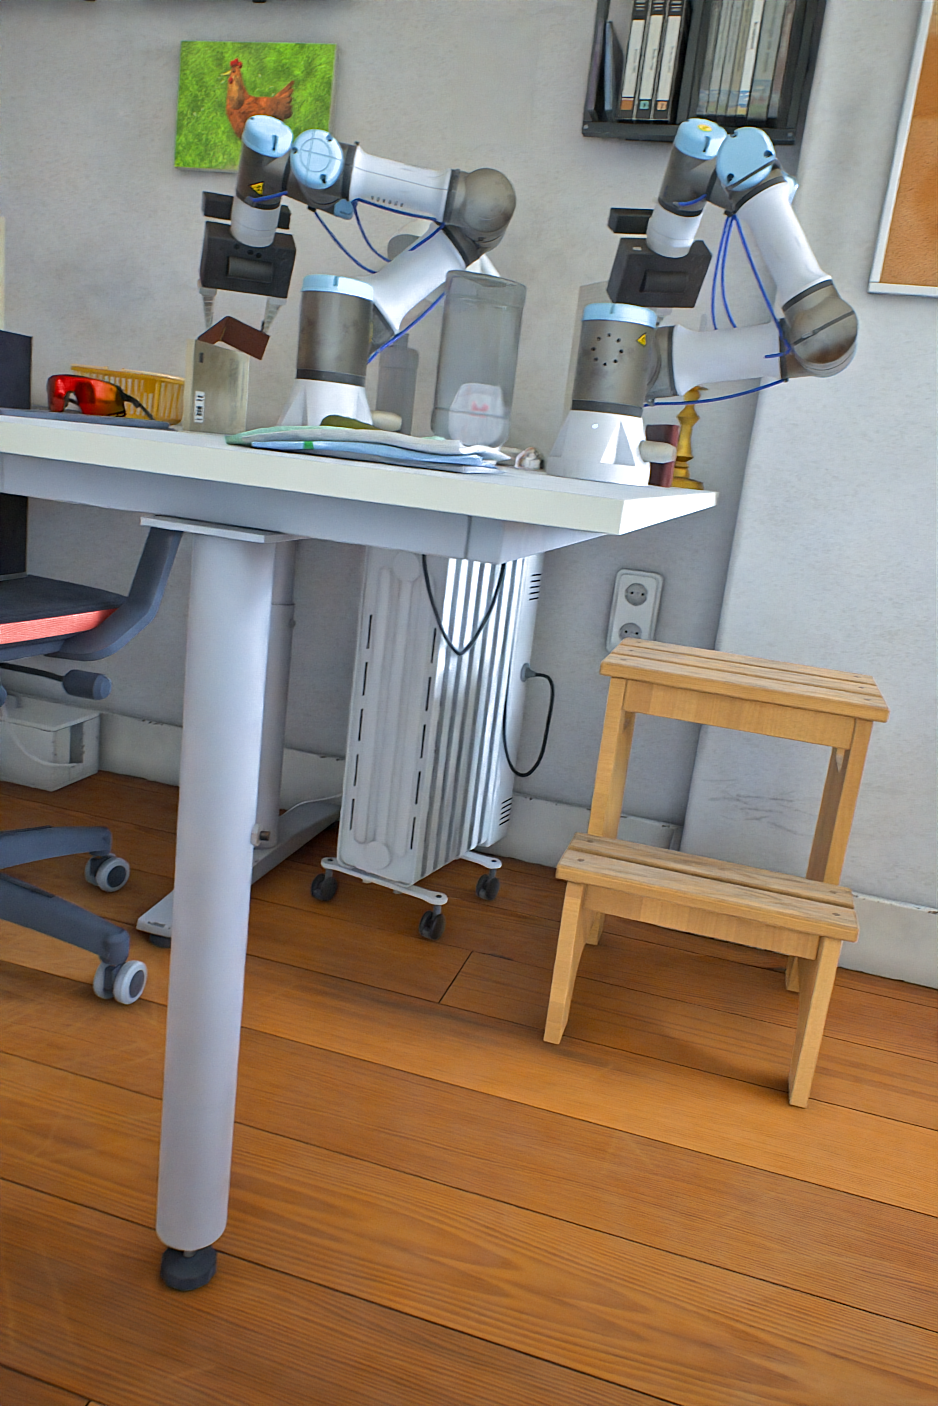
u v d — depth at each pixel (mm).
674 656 1507
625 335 1231
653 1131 1233
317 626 2050
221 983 854
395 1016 1414
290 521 753
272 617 1671
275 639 1680
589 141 1742
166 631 2145
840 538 1605
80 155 1995
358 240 1881
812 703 1340
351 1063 1296
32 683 2261
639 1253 1038
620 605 1857
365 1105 1218
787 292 1208
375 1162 1124
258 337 1597
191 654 795
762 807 1718
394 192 1298
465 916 1743
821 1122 1290
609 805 1491
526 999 1499
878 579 1601
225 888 834
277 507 754
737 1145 1226
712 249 1723
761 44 1538
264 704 1704
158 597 1321
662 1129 1239
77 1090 1183
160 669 2167
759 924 1317
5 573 1396
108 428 935
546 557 1898
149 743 2188
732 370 1329
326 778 2089
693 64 1595
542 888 1894
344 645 2042
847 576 1613
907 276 1502
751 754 1706
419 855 1630
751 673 1445
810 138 1512
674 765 1908
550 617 1918
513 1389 870
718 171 1194
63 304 2066
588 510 643
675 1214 1099
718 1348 935
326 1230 1019
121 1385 832
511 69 1754
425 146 1817
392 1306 939
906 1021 1567
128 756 2208
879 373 1546
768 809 1716
